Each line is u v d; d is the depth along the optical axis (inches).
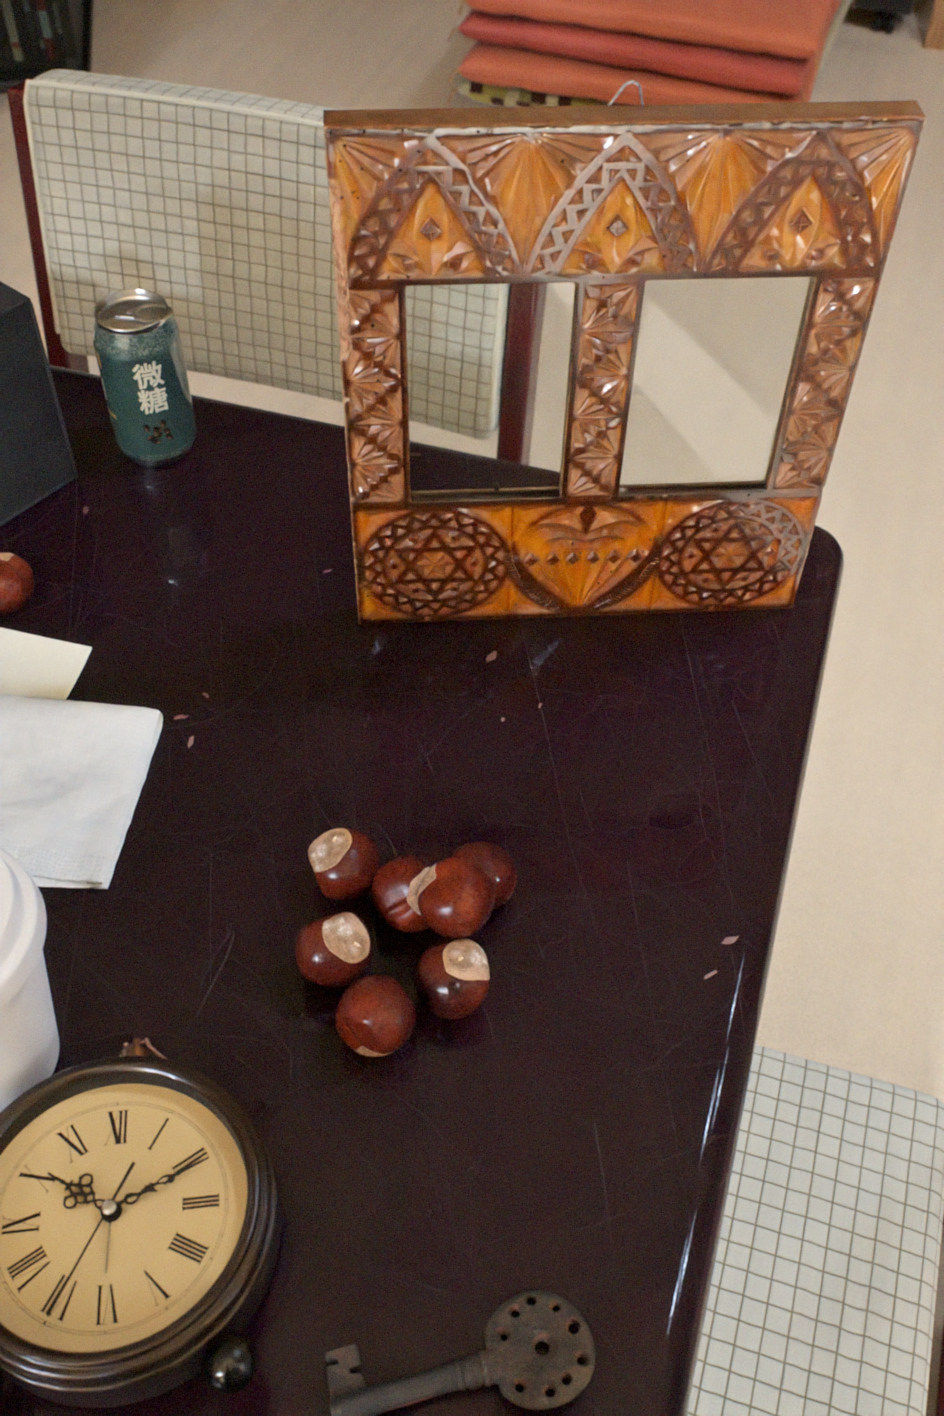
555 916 26.34
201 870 26.91
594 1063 24.35
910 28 105.72
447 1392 20.57
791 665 30.73
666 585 30.99
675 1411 20.83
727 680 30.41
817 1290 31.85
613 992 25.28
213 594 31.94
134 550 32.88
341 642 30.99
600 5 81.62
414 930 25.43
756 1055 35.92
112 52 100.99
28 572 31.00
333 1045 24.50
